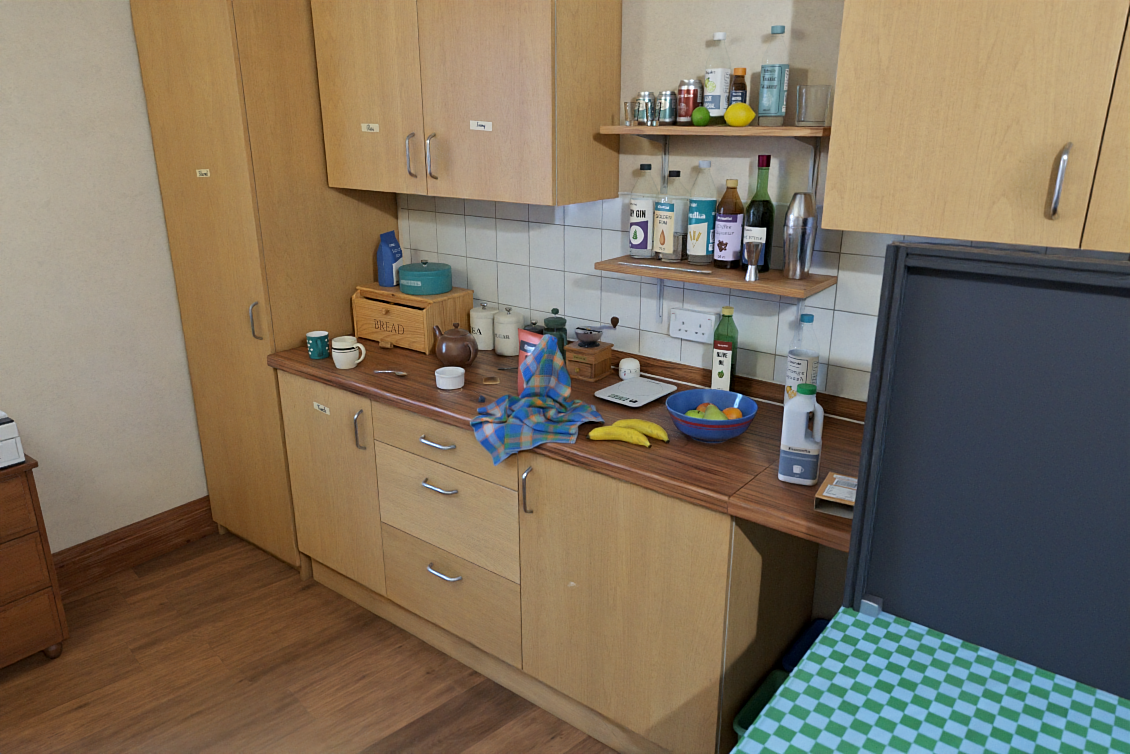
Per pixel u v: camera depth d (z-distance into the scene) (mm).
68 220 2753
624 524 1934
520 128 2186
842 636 1344
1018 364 1180
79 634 2743
